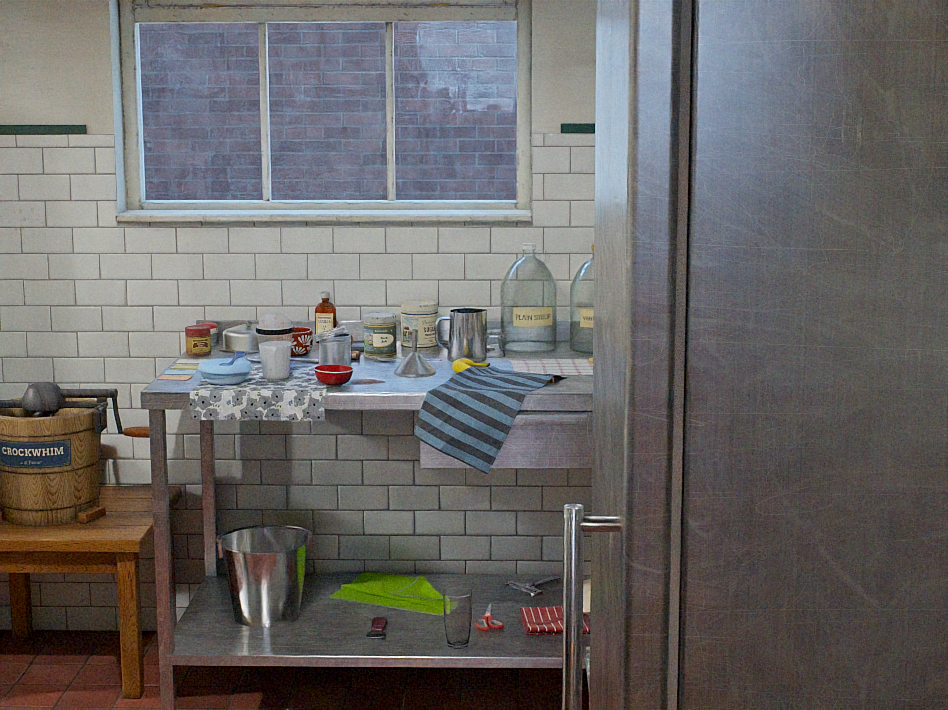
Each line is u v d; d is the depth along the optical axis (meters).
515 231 4.706
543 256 4.717
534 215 4.696
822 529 1.709
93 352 4.803
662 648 1.739
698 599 1.727
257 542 4.573
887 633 1.728
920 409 1.683
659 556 1.719
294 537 4.554
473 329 4.415
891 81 1.623
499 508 4.858
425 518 4.870
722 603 1.727
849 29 1.615
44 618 4.959
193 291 4.762
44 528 4.430
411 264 4.733
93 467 4.521
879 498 1.702
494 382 4.120
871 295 1.663
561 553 4.879
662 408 1.690
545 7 4.591
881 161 1.638
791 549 1.714
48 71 4.659
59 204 4.726
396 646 4.272
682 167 1.656
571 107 4.640
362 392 4.048
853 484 1.700
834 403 1.684
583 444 4.062
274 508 4.877
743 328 1.673
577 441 4.061
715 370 1.681
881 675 1.737
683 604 1.730
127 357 4.805
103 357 4.807
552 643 4.291
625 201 1.684
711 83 1.628
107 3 4.620
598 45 2.254
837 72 1.623
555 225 4.700
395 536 4.883
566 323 4.736
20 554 4.390
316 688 4.513
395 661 4.204
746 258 1.659
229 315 4.773
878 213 1.648
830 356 1.676
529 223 4.701
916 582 1.717
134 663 4.424
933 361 1.674
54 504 4.449
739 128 1.636
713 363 1.680
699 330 1.674
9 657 4.745
